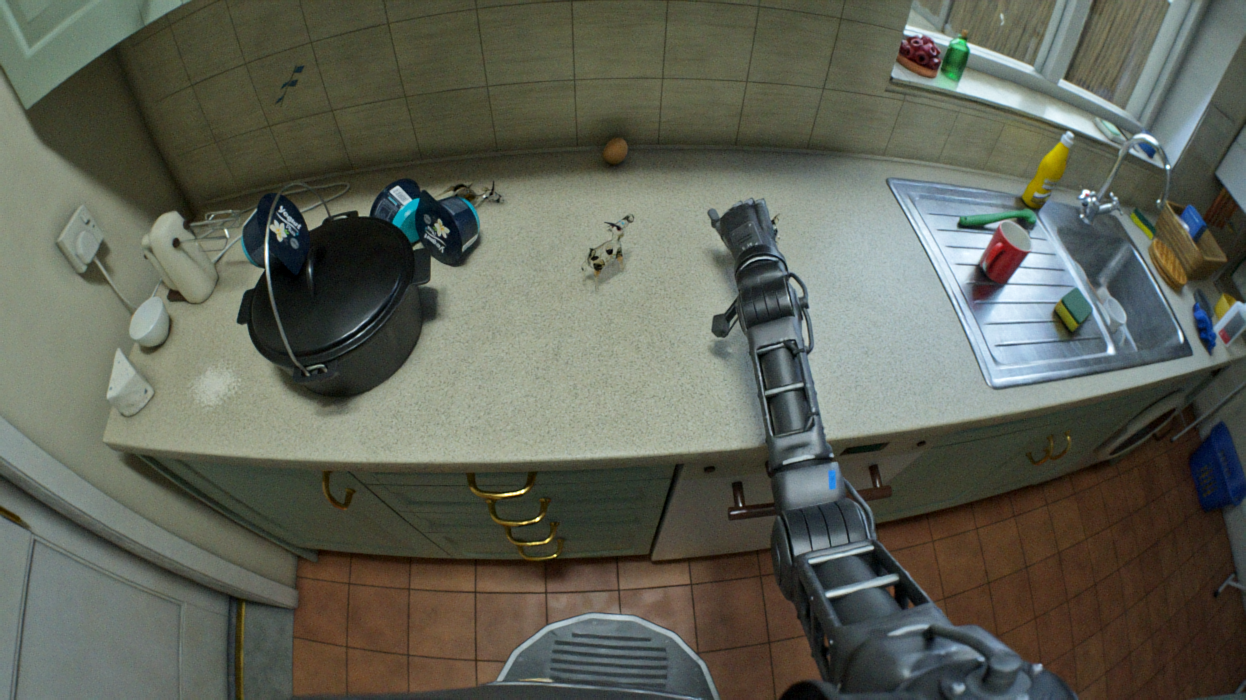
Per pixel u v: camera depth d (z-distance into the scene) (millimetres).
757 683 1191
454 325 723
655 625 1081
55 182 455
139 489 706
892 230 859
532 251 804
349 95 791
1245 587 861
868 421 646
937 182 955
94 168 561
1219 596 978
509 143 932
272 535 1121
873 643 210
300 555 1263
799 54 797
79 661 491
